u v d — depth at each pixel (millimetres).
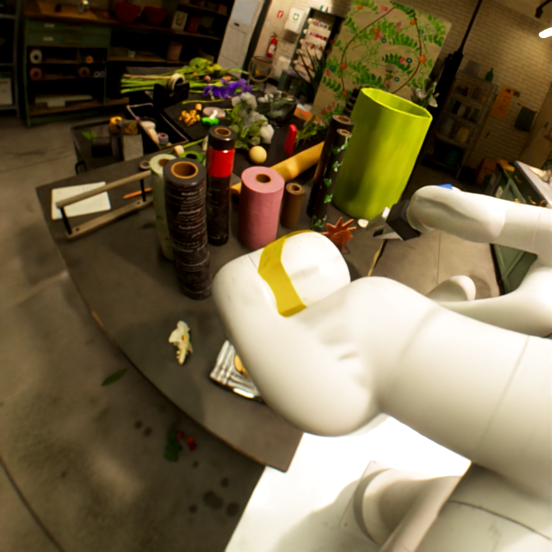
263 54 3954
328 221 666
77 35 627
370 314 102
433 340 85
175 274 247
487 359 71
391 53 1426
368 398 61
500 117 3971
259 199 417
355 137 728
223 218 381
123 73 1207
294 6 4181
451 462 134
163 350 112
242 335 71
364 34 1432
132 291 149
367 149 708
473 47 3998
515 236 332
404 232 467
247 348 65
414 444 168
